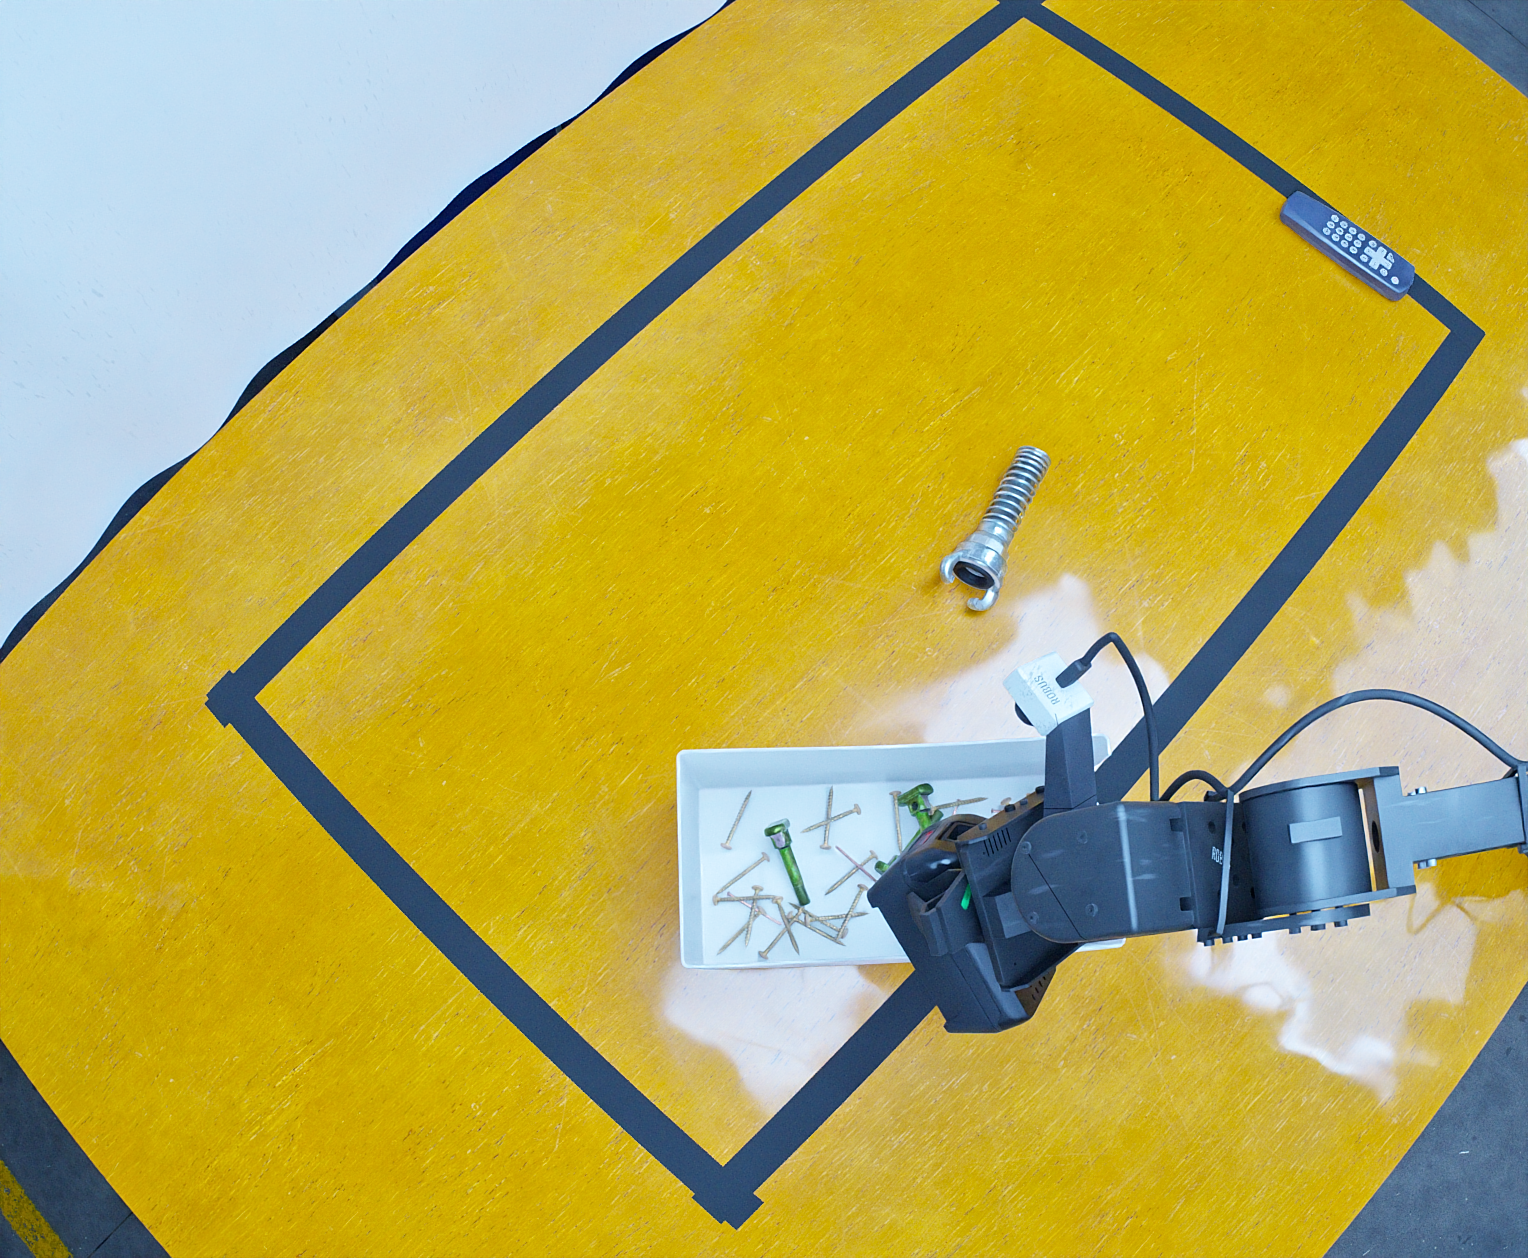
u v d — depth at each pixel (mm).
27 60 650
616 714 1023
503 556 1062
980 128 1181
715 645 1038
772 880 978
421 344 1121
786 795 996
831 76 1201
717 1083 941
